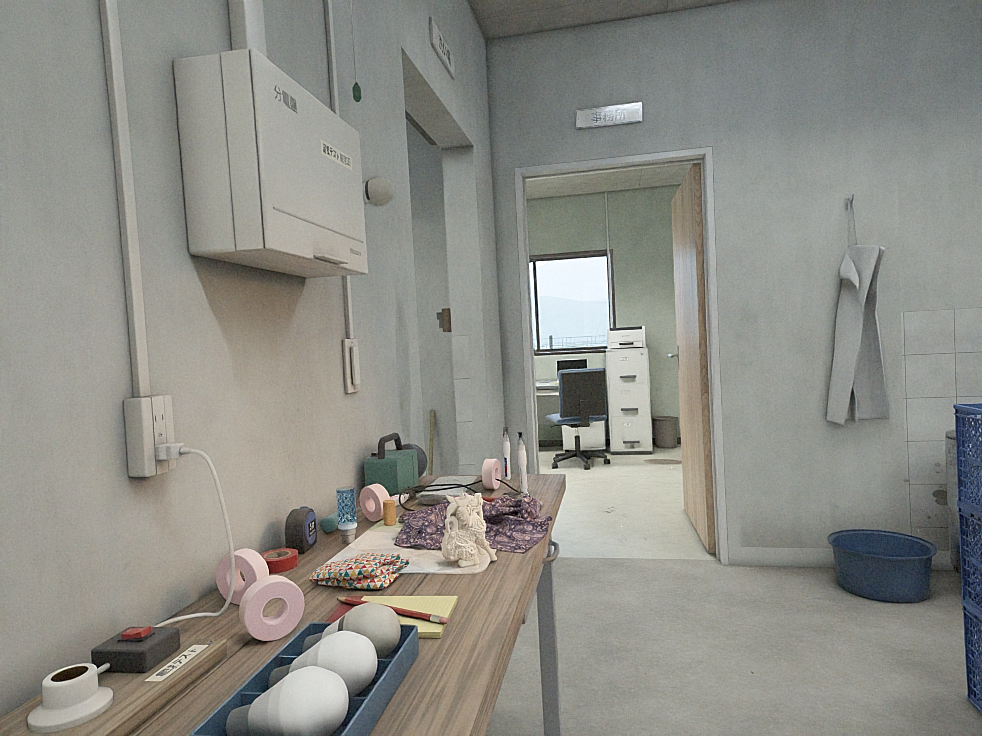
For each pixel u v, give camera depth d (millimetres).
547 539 1191
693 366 3609
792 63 3103
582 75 3284
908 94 3020
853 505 3142
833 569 3147
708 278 3271
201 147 922
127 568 801
